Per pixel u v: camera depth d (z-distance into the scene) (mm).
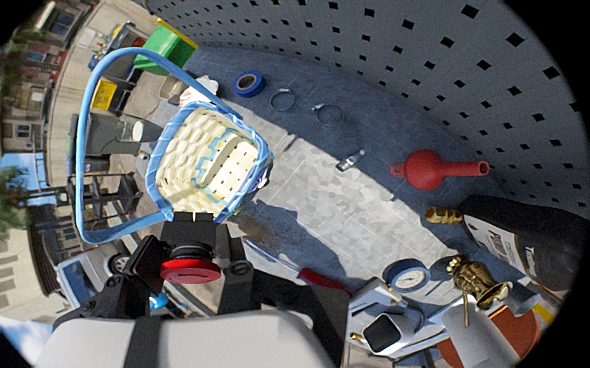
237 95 259
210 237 100
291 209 251
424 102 131
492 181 118
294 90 221
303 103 220
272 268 281
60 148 1626
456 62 52
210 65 275
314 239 243
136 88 1958
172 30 315
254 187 179
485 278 82
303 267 256
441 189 161
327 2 64
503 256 66
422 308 172
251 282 53
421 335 165
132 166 2068
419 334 167
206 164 279
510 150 64
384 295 181
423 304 172
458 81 74
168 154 205
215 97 111
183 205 223
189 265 72
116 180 2504
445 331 133
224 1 92
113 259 2420
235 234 300
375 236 207
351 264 224
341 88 194
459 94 79
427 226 173
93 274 1687
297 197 245
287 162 243
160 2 89
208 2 96
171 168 227
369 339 187
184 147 215
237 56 247
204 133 225
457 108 96
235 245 86
